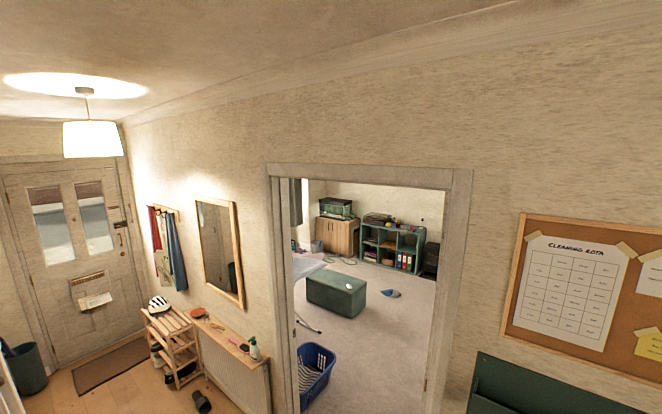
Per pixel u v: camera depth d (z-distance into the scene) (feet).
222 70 3.659
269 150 4.311
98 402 7.001
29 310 7.356
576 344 2.195
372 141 3.161
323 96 3.471
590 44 1.848
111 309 9.234
